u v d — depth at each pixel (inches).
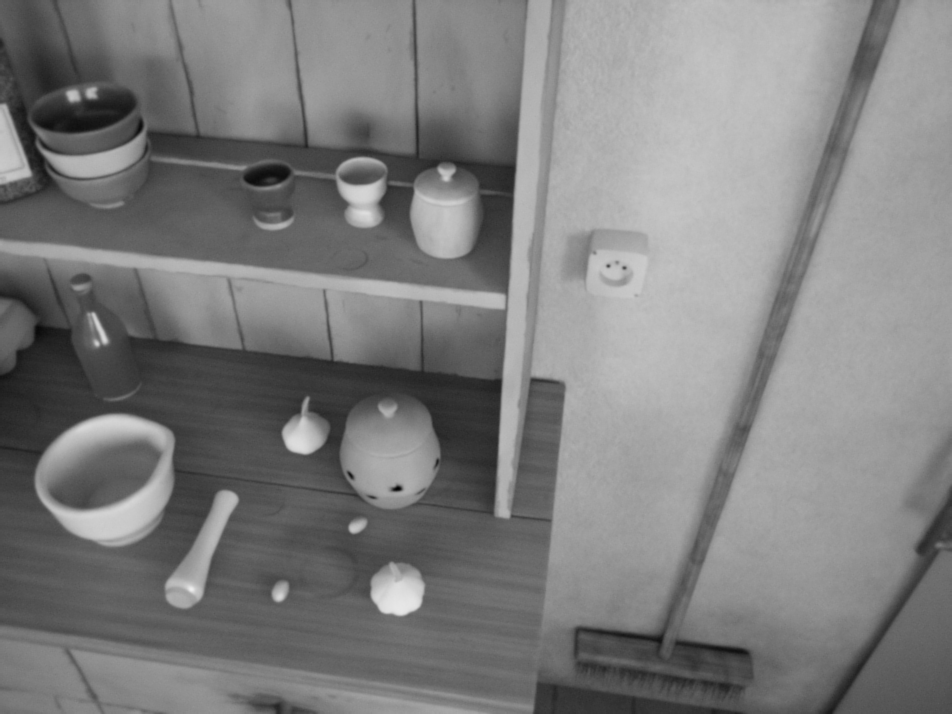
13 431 44.82
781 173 38.37
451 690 35.48
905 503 51.40
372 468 39.38
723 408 48.36
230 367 48.53
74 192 34.50
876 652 58.60
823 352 44.72
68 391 46.93
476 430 45.61
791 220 39.86
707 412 48.74
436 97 37.34
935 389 45.30
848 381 45.78
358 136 39.16
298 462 43.80
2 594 38.12
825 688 66.42
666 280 43.10
